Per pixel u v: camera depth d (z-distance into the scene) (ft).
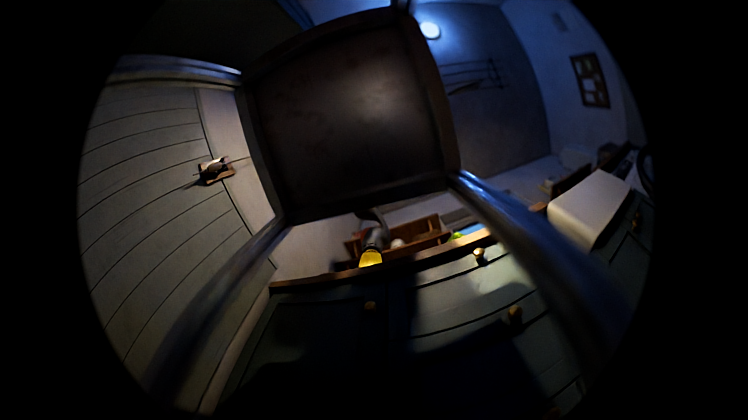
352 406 0.535
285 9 1.091
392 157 1.098
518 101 4.641
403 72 0.846
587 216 0.606
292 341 1.200
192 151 1.312
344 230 5.697
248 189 2.312
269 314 1.608
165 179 0.904
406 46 0.738
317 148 1.114
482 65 4.333
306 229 3.627
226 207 1.794
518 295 0.768
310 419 0.439
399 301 1.291
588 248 0.509
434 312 1.073
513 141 5.541
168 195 0.938
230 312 1.291
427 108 0.934
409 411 0.427
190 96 1.143
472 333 0.750
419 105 0.933
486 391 0.352
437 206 6.304
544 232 0.292
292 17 1.351
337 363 0.914
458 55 4.370
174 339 0.177
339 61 0.840
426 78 0.753
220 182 1.764
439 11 3.348
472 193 0.655
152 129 0.632
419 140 1.031
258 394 0.595
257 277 1.941
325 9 3.049
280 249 2.645
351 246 5.223
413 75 0.847
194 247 1.169
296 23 1.550
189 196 1.237
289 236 2.998
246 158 2.191
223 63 1.482
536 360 0.307
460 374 0.548
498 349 0.555
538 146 5.284
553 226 0.273
